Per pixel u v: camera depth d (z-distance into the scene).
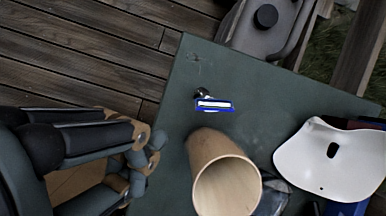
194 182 0.172
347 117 0.358
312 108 0.345
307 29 0.702
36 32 0.911
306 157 0.334
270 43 0.588
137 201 0.316
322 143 0.313
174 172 0.320
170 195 0.323
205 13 1.020
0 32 0.889
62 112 0.074
